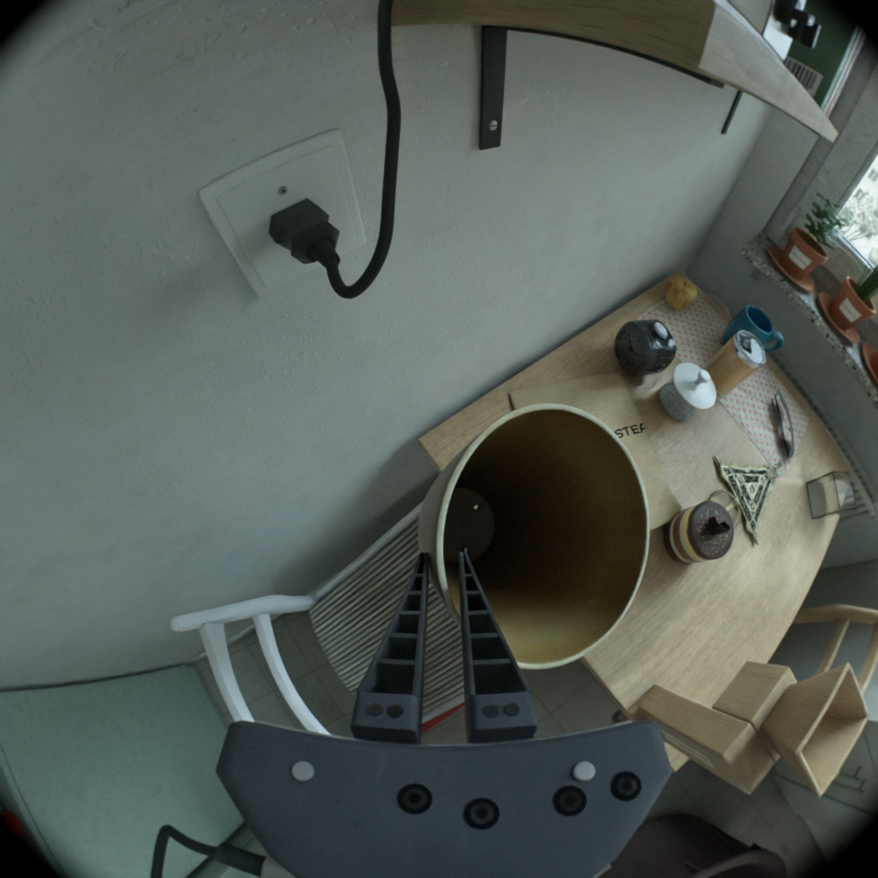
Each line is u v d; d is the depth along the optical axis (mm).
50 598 234
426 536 173
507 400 542
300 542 630
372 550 752
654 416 520
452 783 54
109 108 62
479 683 100
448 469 176
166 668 826
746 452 481
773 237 523
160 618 491
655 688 336
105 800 249
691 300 568
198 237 147
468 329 406
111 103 61
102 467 204
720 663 343
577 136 232
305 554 709
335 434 410
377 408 424
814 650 497
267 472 378
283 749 59
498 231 294
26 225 68
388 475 632
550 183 271
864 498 449
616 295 617
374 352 335
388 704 80
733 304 729
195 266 159
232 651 996
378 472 591
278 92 108
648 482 470
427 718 590
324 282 233
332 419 381
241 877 286
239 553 497
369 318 293
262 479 382
